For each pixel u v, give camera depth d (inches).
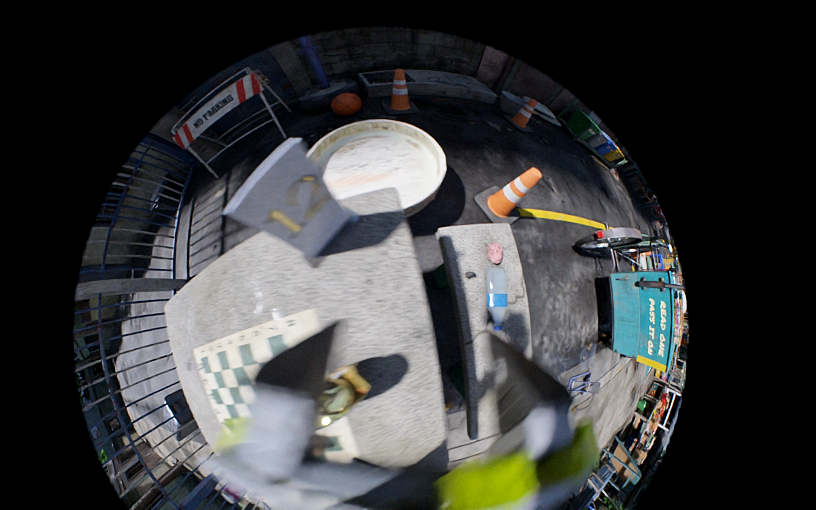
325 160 28.77
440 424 13.92
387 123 23.38
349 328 13.24
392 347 13.23
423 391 13.57
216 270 13.31
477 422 25.79
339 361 13.65
